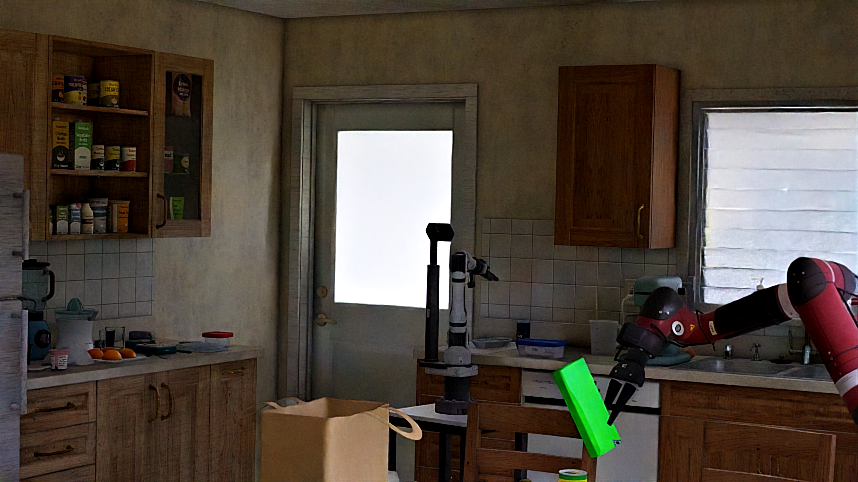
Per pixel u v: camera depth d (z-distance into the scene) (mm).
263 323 7187
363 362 7180
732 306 3638
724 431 4087
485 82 6721
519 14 6633
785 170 6103
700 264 6249
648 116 5995
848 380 3230
